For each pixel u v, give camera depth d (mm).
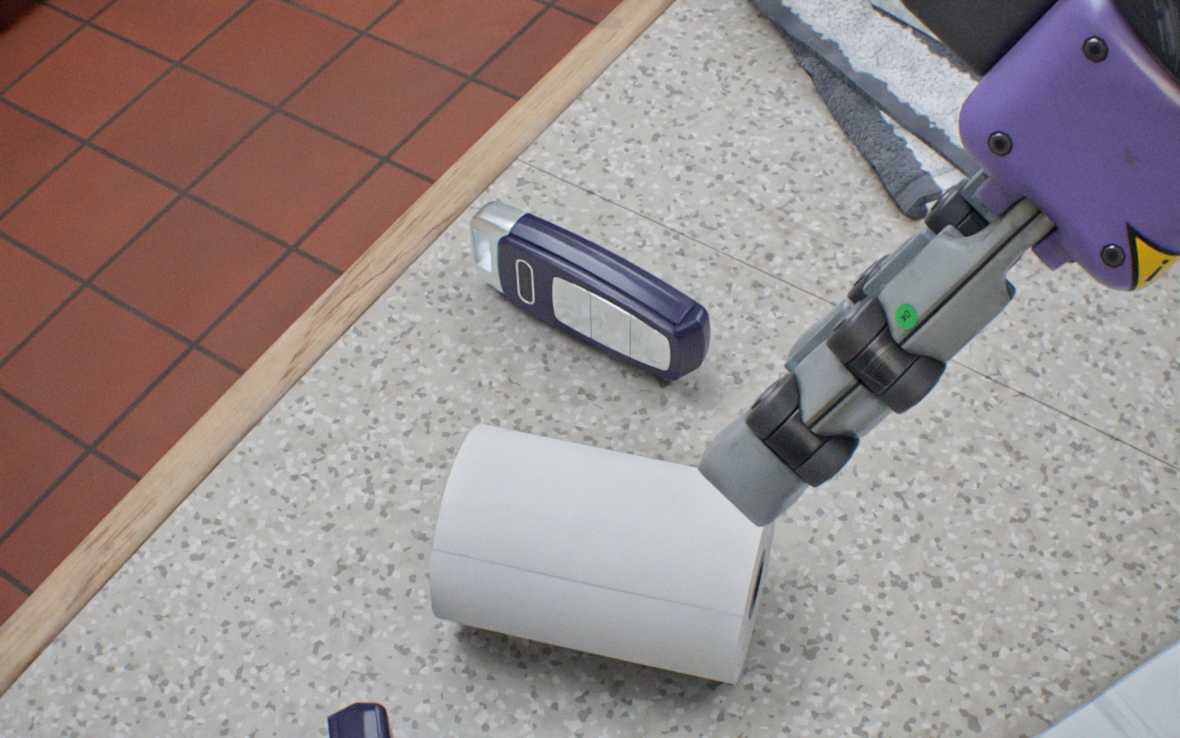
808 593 496
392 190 1870
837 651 484
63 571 502
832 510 513
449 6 2061
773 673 480
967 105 291
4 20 2075
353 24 2045
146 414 1686
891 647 484
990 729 467
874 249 578
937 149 589
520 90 1966
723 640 444
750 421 336
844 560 502
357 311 565
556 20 2041
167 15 2067
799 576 499
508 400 540
